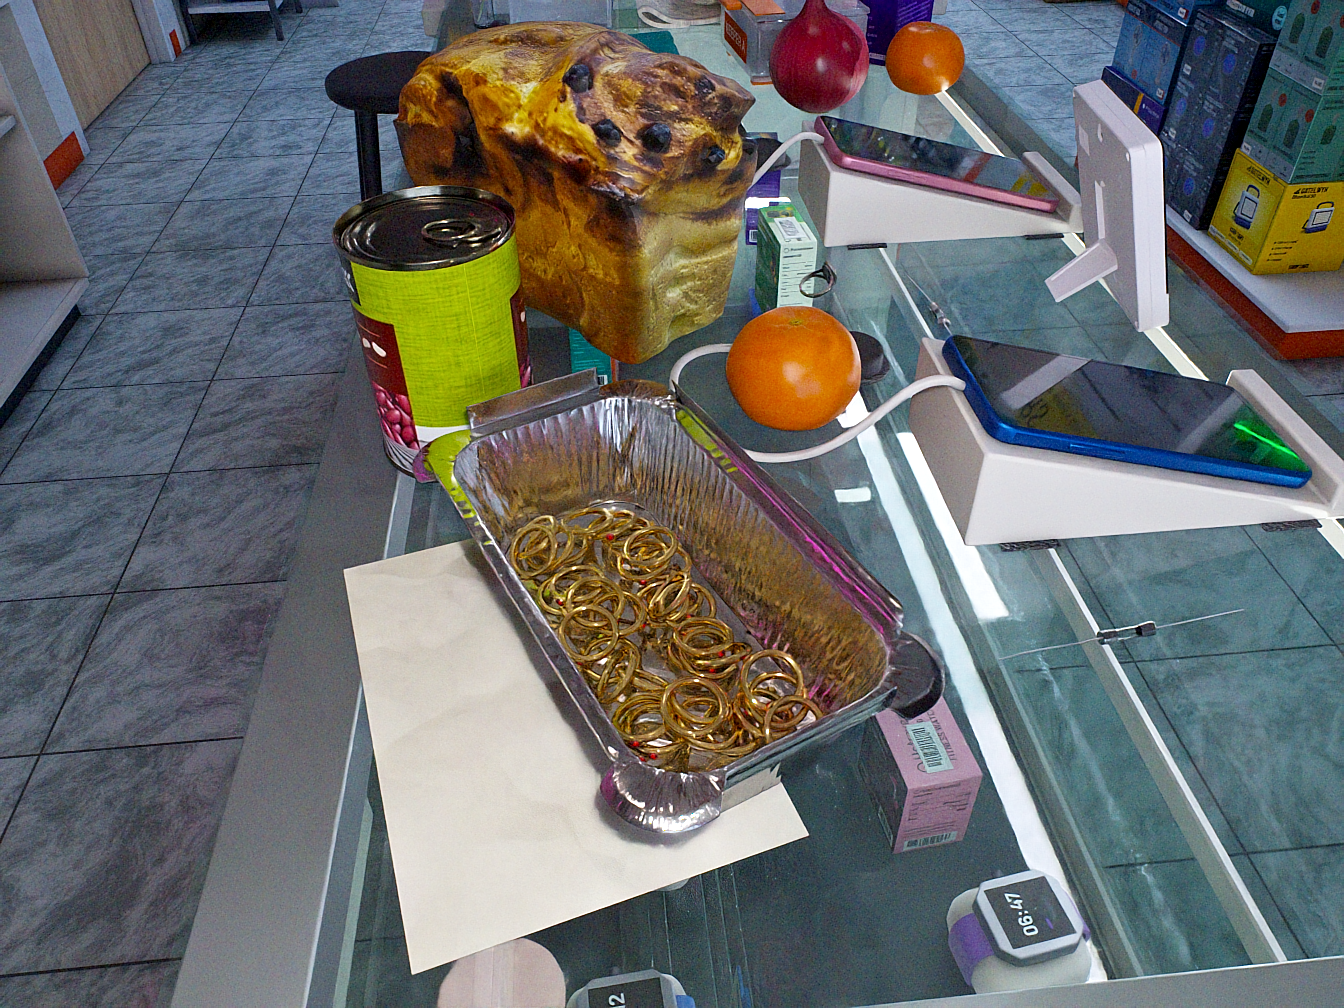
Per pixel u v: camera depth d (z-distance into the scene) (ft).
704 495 1.331
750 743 1.126
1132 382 1.503
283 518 6.226
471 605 1.320
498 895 1.011
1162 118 8.794
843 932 2.492
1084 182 1.928
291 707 1.230
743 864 2.635
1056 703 5.064
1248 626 5.444
